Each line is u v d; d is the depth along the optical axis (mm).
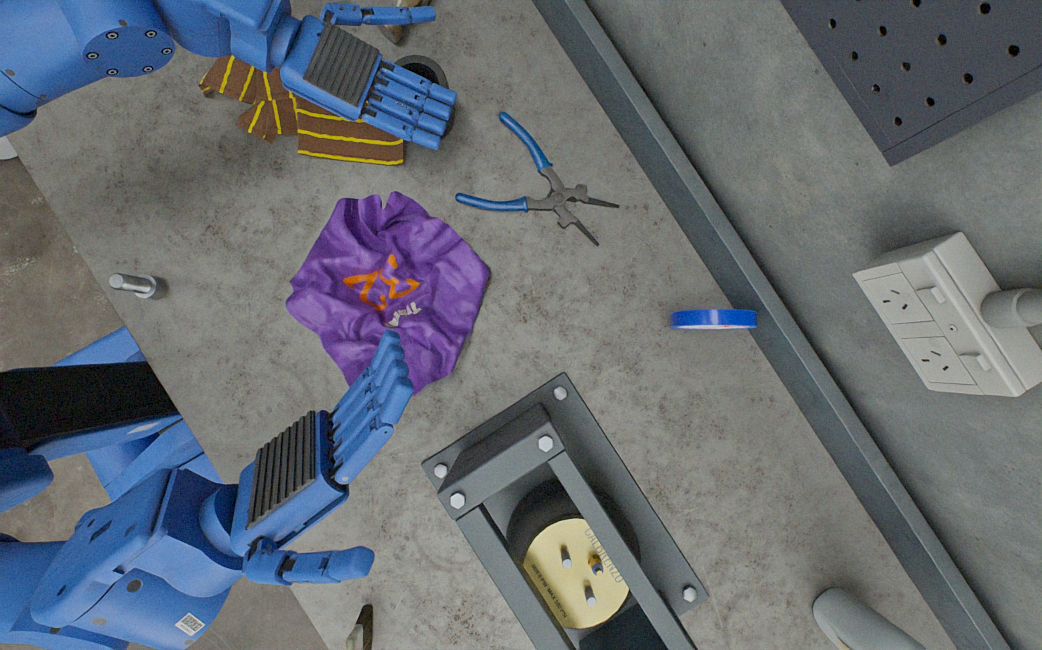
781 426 663
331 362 665
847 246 459
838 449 630
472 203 657
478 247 669
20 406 649
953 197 342
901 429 546
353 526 660
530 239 669
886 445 590
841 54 332
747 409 664
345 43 539
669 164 596
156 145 672
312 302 603
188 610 365
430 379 619
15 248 1572
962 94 281
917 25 281
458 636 657
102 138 672
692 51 495
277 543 354
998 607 576
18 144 671
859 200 416
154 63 501
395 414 325
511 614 658
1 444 591
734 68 457
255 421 663
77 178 670
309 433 367
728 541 660
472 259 630
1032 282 328
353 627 610
